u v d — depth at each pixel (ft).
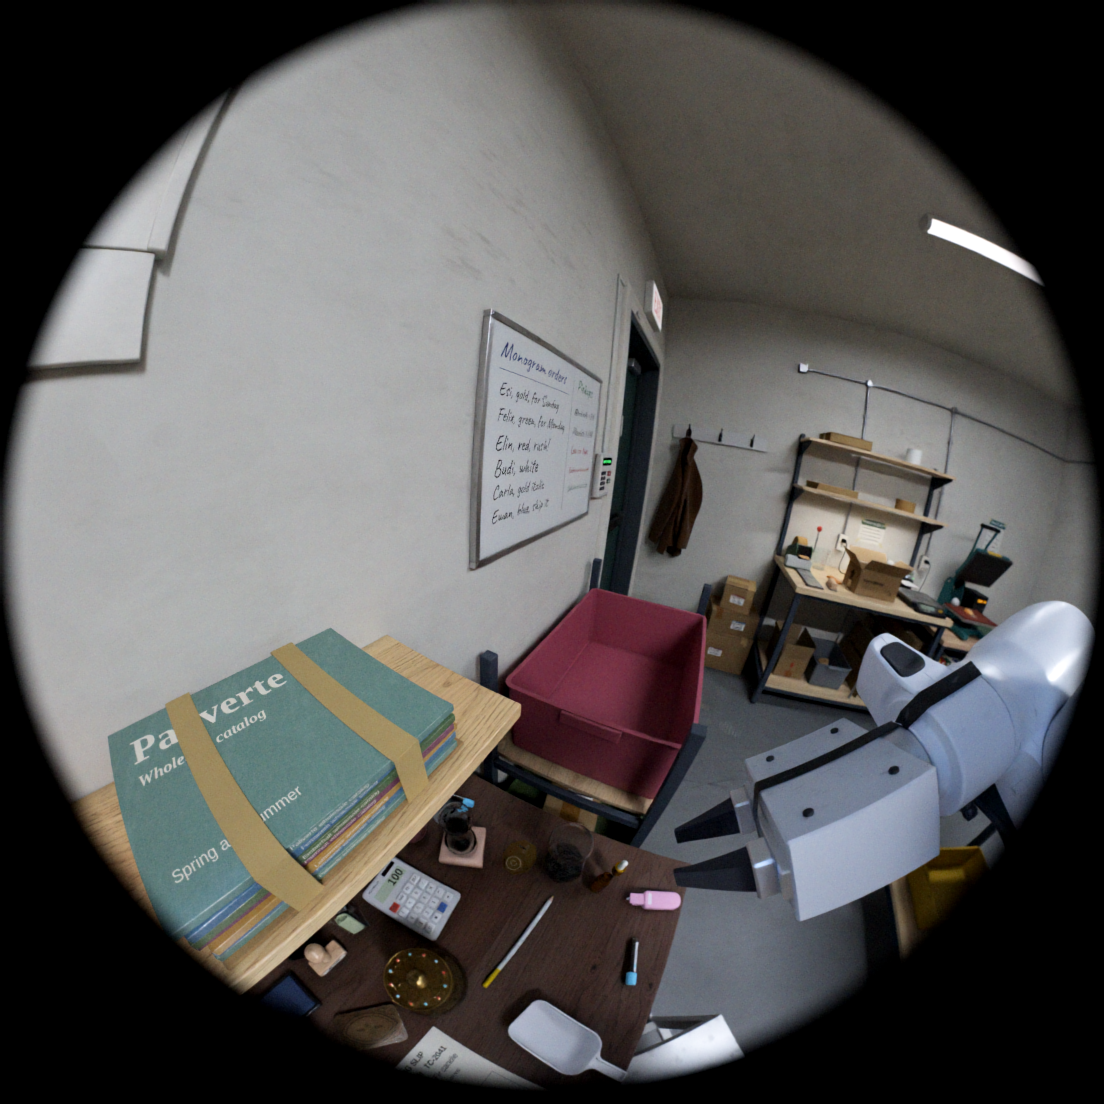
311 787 0.509
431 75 0.597
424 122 0.748
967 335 2.860
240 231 0.479
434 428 1.514
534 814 1.787
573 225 2.134
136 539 0.486
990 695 0.246
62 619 0.276
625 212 3.118
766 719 5.426
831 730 0.523
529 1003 0.633
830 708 5.462
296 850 0.378
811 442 5.482
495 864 1.409
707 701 6.072
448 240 1.195
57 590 0.267
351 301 0.927
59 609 0.270
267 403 0.787
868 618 6.085
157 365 0.441
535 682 2.894
